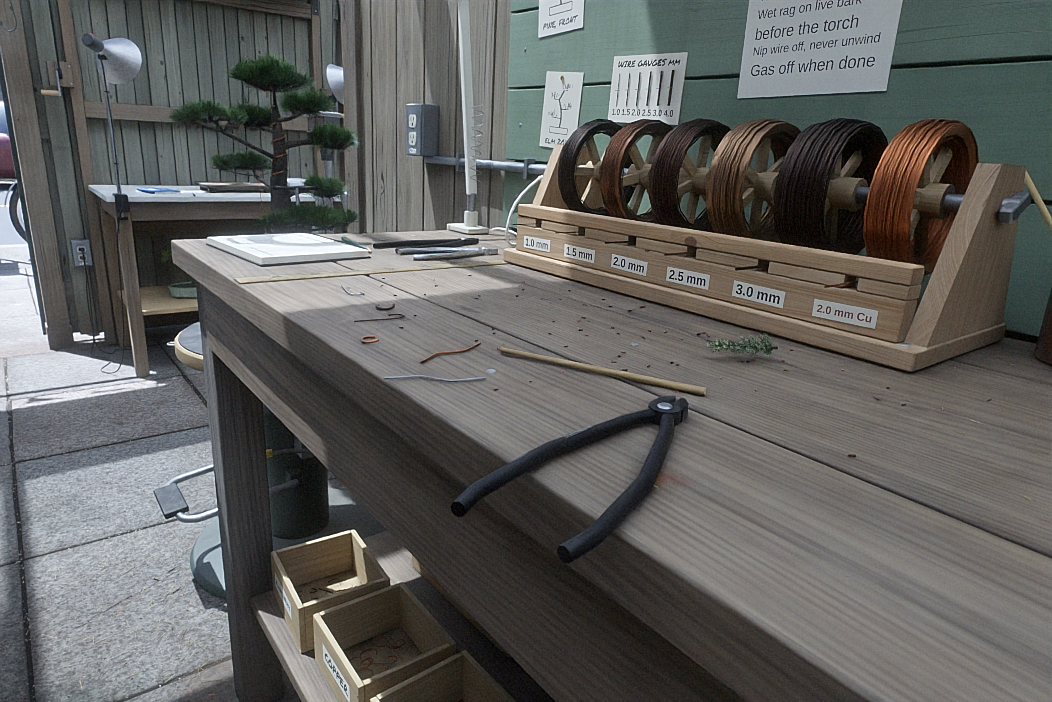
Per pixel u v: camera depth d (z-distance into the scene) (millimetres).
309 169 3631
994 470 377
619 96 1073
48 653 1329
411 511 507
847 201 666
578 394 460
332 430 619
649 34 1011
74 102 2886
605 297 774
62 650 1339
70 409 2468
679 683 304
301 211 1269
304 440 689
